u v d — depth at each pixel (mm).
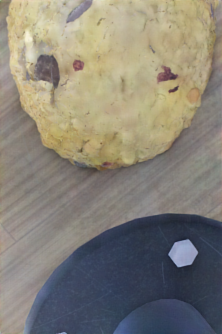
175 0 187
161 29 188
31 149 224
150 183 244
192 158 243
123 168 238
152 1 185
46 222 240
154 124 202
